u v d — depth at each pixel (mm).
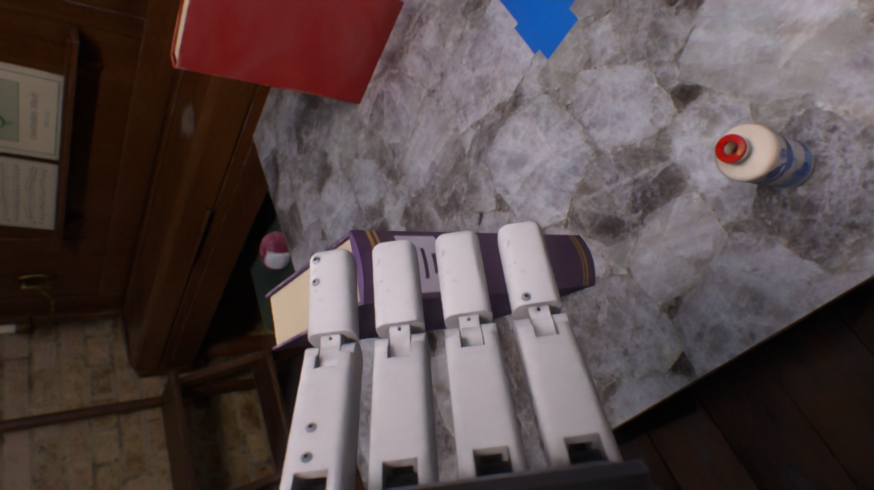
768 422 941
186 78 1101
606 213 380
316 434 122
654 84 351
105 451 1585
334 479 112
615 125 374
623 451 1169
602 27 383
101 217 1413
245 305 2011
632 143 364
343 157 689
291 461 117
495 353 135
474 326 146
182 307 1451
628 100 366
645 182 356
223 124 1016
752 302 303
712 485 1017
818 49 278
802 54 284
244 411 1879
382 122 615
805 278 283
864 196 262
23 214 1260
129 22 1032
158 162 1294
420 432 119
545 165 424
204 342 1969
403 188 581
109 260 1549
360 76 626
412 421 121
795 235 286
